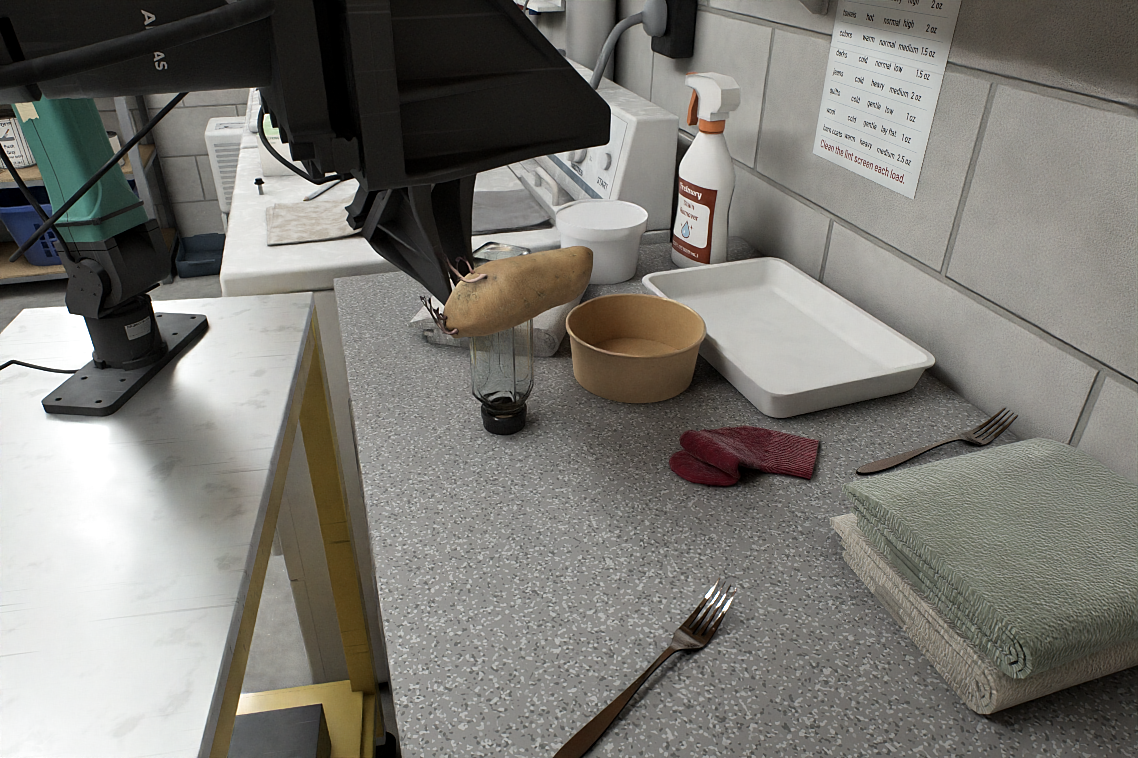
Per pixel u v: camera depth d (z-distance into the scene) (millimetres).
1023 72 712
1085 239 677
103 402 747
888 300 930
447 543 632
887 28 867
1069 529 538
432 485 695
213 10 150
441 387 837
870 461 734
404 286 1059
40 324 905
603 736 486
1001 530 537
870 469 718
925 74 823
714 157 1024
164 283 3236
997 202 760
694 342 867
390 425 774
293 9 187
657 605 578
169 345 846
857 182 954
